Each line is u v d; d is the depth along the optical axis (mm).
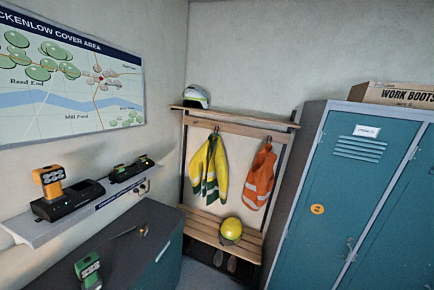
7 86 487
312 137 833
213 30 1276
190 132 1598
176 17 1171
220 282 1478
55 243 717
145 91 1036
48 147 620
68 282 670
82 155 747
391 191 745
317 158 814
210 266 1522
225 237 1399
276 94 1245
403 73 978
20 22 485
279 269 1075
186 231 1493
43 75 558
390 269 837
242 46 1237
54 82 590
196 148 1624
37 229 531
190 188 1791
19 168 556
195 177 1473
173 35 1181
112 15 741
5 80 481
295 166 1048
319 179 837
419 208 725
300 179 878
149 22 950
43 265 690
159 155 1336
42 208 551
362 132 722
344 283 944
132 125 983
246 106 1346
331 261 935
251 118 1067
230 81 1337
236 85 1329
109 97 804
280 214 1170
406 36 933
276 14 1112
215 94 1409
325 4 1014
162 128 1296
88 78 695
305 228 935
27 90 529
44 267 695
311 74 1135
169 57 1191
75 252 790
